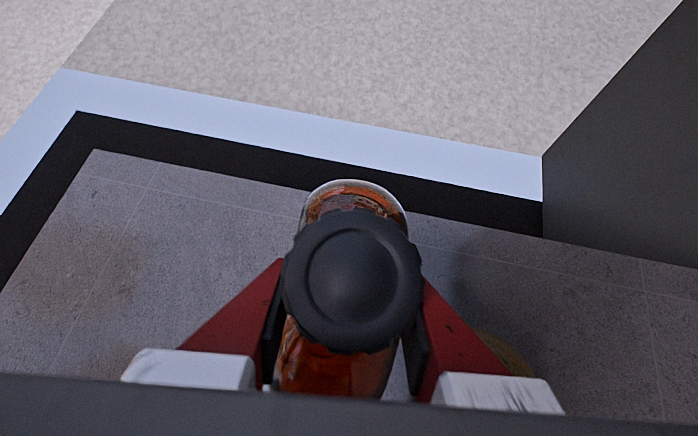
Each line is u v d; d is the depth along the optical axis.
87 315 0.352
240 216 0.401
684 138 0.708
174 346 0.340
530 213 1.260
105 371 0.330
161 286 0.365
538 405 0.060
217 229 0.394
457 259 0.382
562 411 0.059
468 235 0.394
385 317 0.071
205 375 0.059
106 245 0.384
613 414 0.319
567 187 1.114
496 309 0.359
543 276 0.374
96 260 0.376
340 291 0.071
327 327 0.070
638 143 0.836
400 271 0.074
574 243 1.012
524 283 0.371
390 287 0.073
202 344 0.068
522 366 0.274
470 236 0.393
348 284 0.071
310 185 1.299
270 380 0.079
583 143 1.075
